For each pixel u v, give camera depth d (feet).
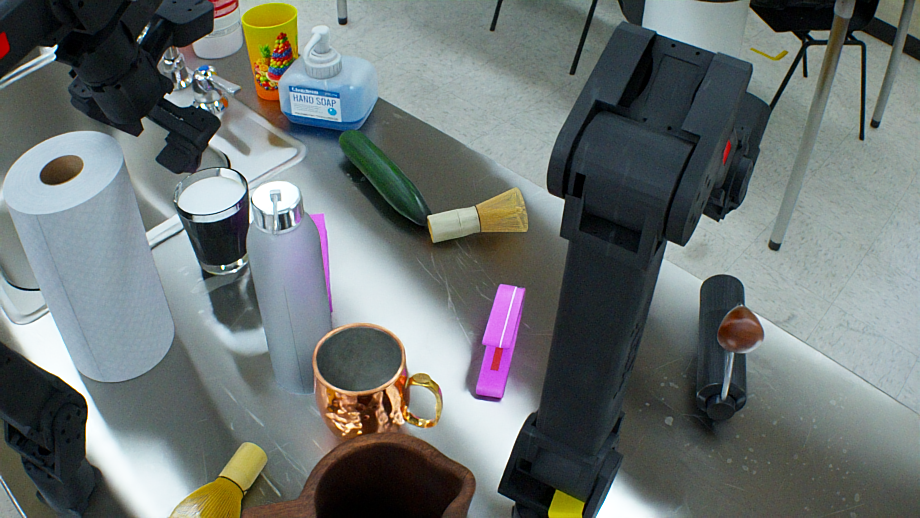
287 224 2.212
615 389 1.814
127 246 2.410
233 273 3.066
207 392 2.655
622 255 1.562
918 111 9.751
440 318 2.923
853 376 2.731
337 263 3.116
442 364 2.772
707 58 1.570
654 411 2.636
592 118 1.660
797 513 2.334
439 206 3.368
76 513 2.251
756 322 2.171
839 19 5.953
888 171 8.704
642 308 1.709
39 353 2.739
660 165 1.455
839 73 10.309
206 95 3.770
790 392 2.686
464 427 2.586
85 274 2.331
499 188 3.459
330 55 3.570
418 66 9.969
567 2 11.383
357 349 2.553
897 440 2.516
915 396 6.333
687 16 7.064
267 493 2.386
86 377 2.674
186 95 3.967
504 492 2.157
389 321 2.908
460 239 3.226
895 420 2.579
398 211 3.271
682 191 1.440
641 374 2.749
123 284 2.449
